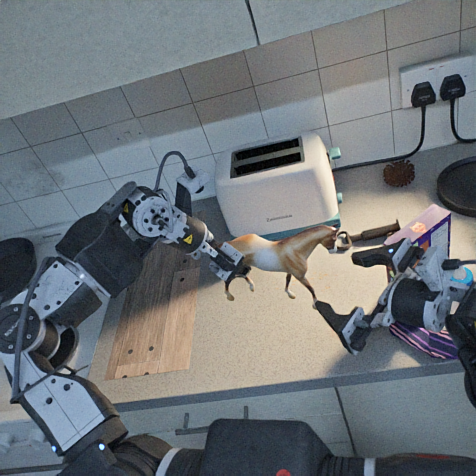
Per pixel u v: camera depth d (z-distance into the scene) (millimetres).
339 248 1005
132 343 994
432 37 983
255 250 723
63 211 1352
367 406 921
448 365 770
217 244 793
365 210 1075
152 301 1066
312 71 1041
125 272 602
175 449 488
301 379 820
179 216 659
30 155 1220
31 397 502
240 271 719
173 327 992
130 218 609
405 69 1017
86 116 1136
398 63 1023
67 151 1208
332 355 836
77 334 1082
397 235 821
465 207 967
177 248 677
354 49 1005
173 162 1222
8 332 518
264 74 1050
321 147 993
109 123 1148
